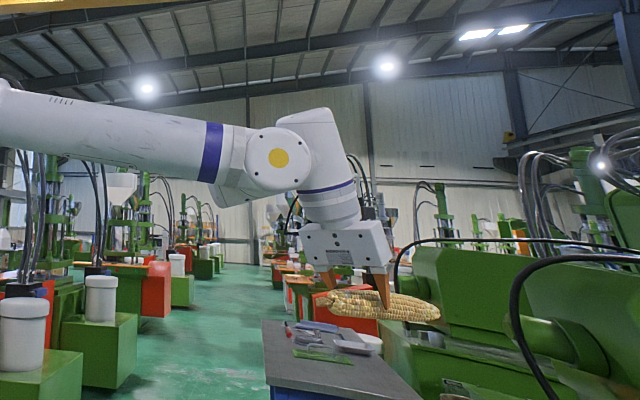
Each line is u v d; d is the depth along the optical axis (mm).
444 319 3267
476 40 19289
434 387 3095
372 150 20375
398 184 20147
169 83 21895
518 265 3245
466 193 19566
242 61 17517
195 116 22743
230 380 4643
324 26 16861
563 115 19528
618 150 14640
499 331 3200
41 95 837
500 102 20004
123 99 23741
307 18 16135
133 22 15492
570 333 2080
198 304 9127
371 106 21015
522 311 3200
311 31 16659
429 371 3113
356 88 21331
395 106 20812
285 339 2184
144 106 23262
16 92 836
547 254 4955
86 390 4184
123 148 792
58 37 16243
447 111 20329
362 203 1005
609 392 2093
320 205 914
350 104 21245
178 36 16815
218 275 15149
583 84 19629
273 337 2209
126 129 793
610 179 3536
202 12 15185
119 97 23543
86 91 22260
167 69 18181
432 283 3401
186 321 7410
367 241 892
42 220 3484
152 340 6079
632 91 14971
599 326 2039
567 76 19786
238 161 768
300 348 2034
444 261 3322
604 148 3460
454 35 18588
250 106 22237
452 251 3324
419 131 20381
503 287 3236
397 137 20533
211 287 11907
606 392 2105
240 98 22339
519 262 3247
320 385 1587
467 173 19703
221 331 6813
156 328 6801
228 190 906
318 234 955
